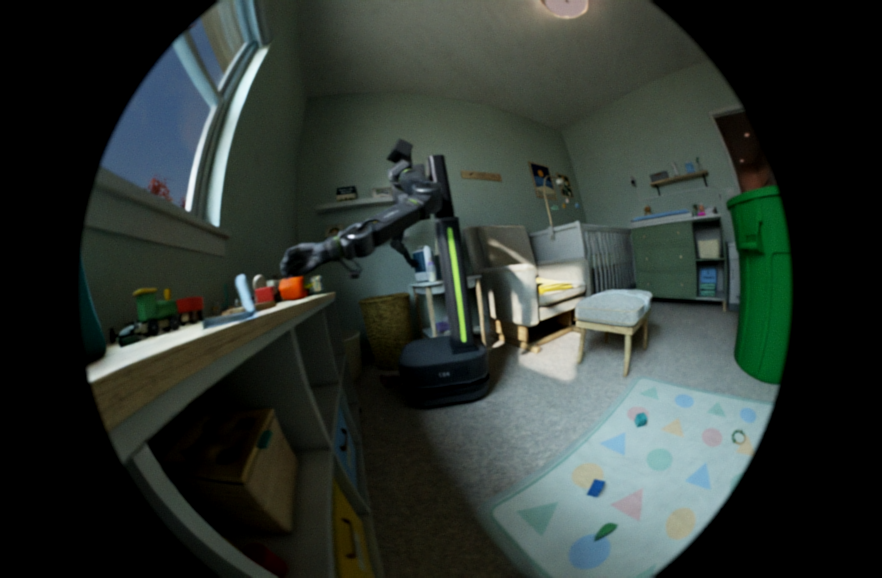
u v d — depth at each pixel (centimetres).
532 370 119.0
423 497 46.4
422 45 115.1
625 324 78.6
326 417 44.5
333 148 165.5
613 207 225.3
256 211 80.4
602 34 58.3
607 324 90.4
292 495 18.5
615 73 103.7
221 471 10.2
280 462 21.0
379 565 19.1
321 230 167.4
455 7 70.2
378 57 122.5
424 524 35.9
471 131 210.8
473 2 63.5
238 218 62.7
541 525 27.9
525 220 234.2
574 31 70.4
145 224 14.3
